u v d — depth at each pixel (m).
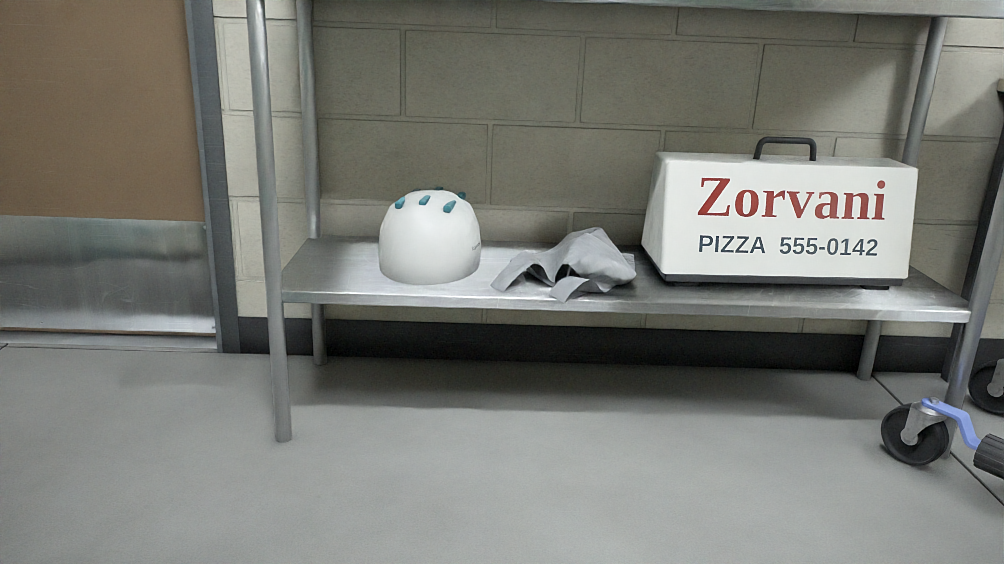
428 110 1.800
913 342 2.010
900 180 1.598
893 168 1.594
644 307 1.530
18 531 1.314
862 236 1.610
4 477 1.456
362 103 1.793
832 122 1.824
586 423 1.727
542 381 1.911
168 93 1.853
